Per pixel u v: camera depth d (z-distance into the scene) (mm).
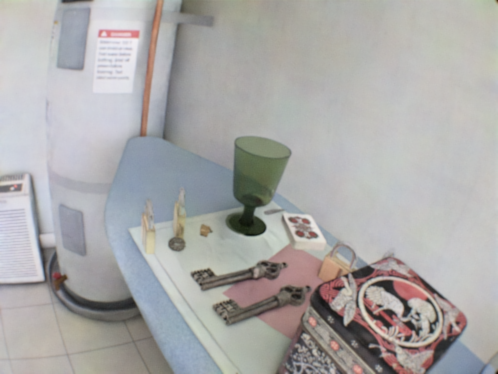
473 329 466
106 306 1372
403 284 249
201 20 1080
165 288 430
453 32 454
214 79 1135
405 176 603
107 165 1086
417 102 558
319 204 804
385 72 606
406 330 202
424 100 544
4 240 1207
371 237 685
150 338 1314
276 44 858
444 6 451
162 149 838
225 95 1090
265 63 906
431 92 528
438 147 535
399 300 231
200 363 338
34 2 1048
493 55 391
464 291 497
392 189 631
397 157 613
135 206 591
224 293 443
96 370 1091
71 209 1139
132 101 1032
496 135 425
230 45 1034
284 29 824
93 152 1048
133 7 877
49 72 981
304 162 831
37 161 1429
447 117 509
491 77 409
